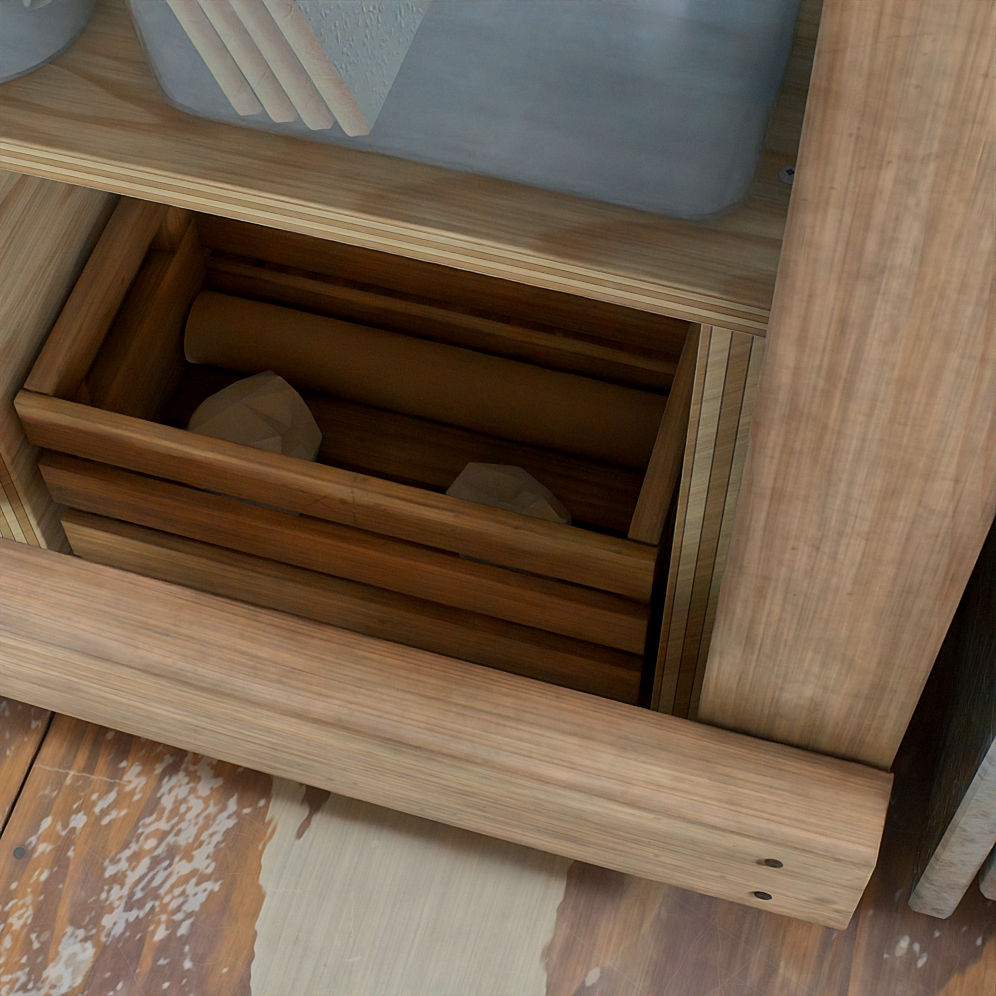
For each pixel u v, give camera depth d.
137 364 1.005
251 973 0.908
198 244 1.052
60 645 0.814
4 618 0.821
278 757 0.843
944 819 0.821
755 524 0.650
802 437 0.598
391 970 0.907
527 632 0.948
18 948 0.917
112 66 0.703
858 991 0.894
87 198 0.944
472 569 0.905
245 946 0.915
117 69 0.702
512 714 0.790
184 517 0.943
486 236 0.653
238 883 0.933
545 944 0.912
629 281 0.645
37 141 0.684
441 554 0.910
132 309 1.003
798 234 0.518
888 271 0.520
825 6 0.447
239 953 0.914
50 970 0.911
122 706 0.850
